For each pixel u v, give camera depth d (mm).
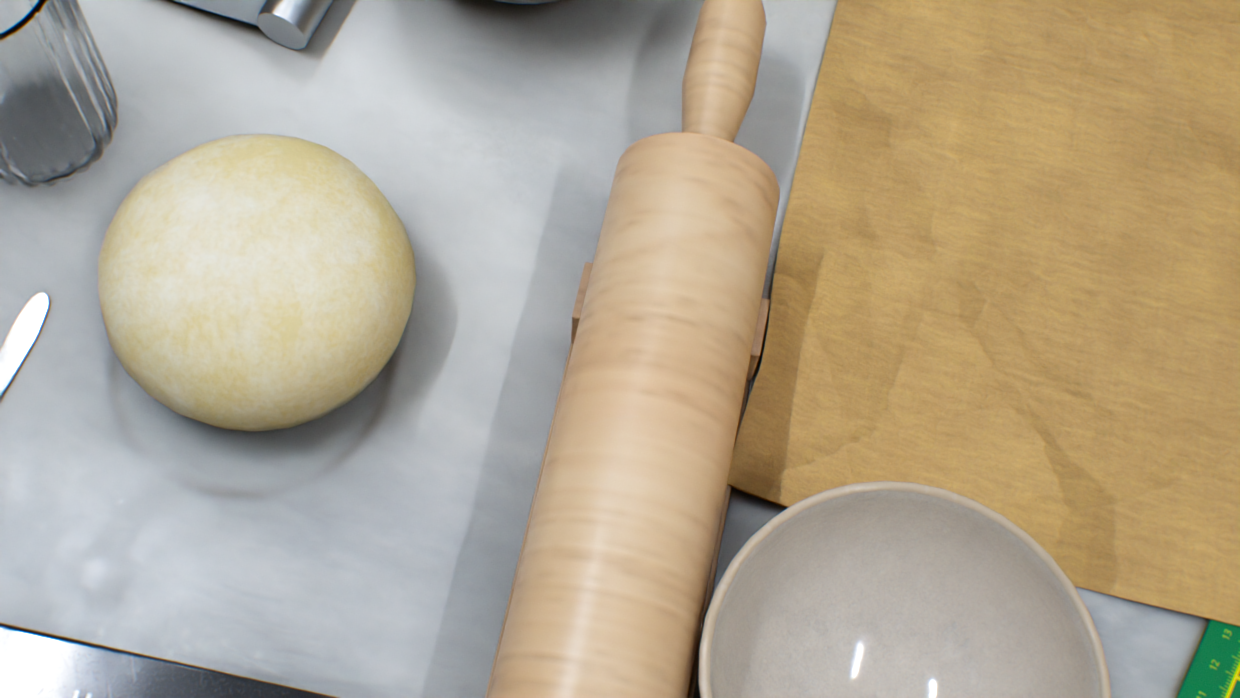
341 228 517
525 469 543
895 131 610
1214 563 535
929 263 585
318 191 521
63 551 523
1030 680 488
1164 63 630
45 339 557
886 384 562
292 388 508
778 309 563
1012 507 544
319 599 520
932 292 580
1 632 493
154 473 537
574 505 465
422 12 627
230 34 618
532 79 615
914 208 595
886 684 510
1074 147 610
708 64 553
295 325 502
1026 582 486
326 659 511
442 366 559
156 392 519
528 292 574
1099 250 590
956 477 548
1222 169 610
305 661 511
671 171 514
